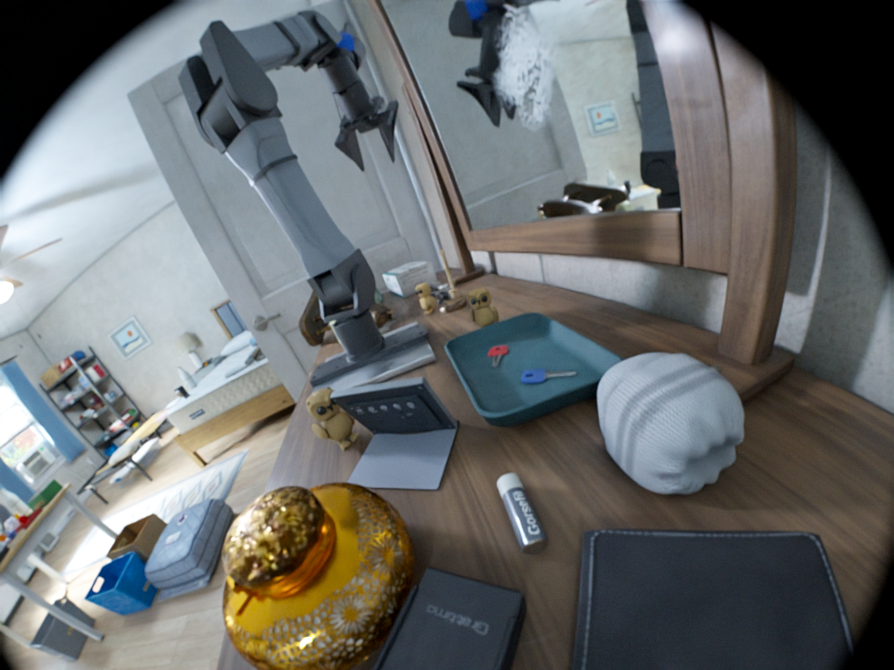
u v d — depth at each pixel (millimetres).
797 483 107
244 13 878
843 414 115
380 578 120
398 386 203
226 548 118
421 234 1156
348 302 406
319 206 335
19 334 2660
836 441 108
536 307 425
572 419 213
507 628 100
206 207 886
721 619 76
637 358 154
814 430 120
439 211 949
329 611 107
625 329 290
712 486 131
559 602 120
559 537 146
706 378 118
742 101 84
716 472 123
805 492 101
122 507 2476
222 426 2323
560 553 139
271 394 2286
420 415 229
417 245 1175
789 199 100
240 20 916
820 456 108
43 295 2458
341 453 282
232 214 931
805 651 52
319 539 126
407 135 855
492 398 264
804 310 151
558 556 138
